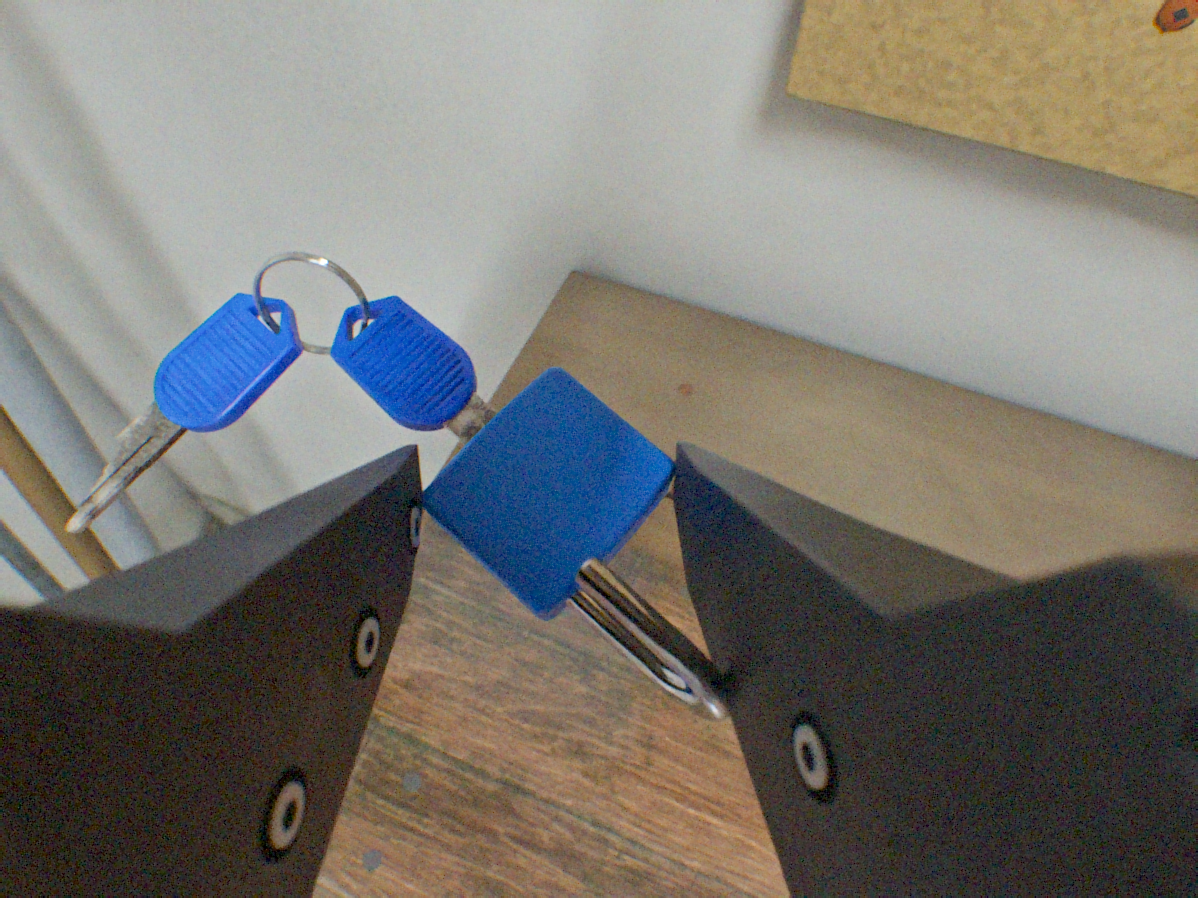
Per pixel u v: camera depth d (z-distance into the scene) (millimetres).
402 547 93
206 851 53
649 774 258
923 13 212
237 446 879
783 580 68
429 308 495
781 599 69
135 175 506
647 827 249
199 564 61
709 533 88
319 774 72
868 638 54
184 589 56
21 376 414
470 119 355
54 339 838
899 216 306
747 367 365
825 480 329
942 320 339
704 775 258
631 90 309
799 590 65
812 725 64
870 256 328
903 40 220
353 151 404
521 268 426
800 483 328
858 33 224
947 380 367
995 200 285
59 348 848
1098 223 275
